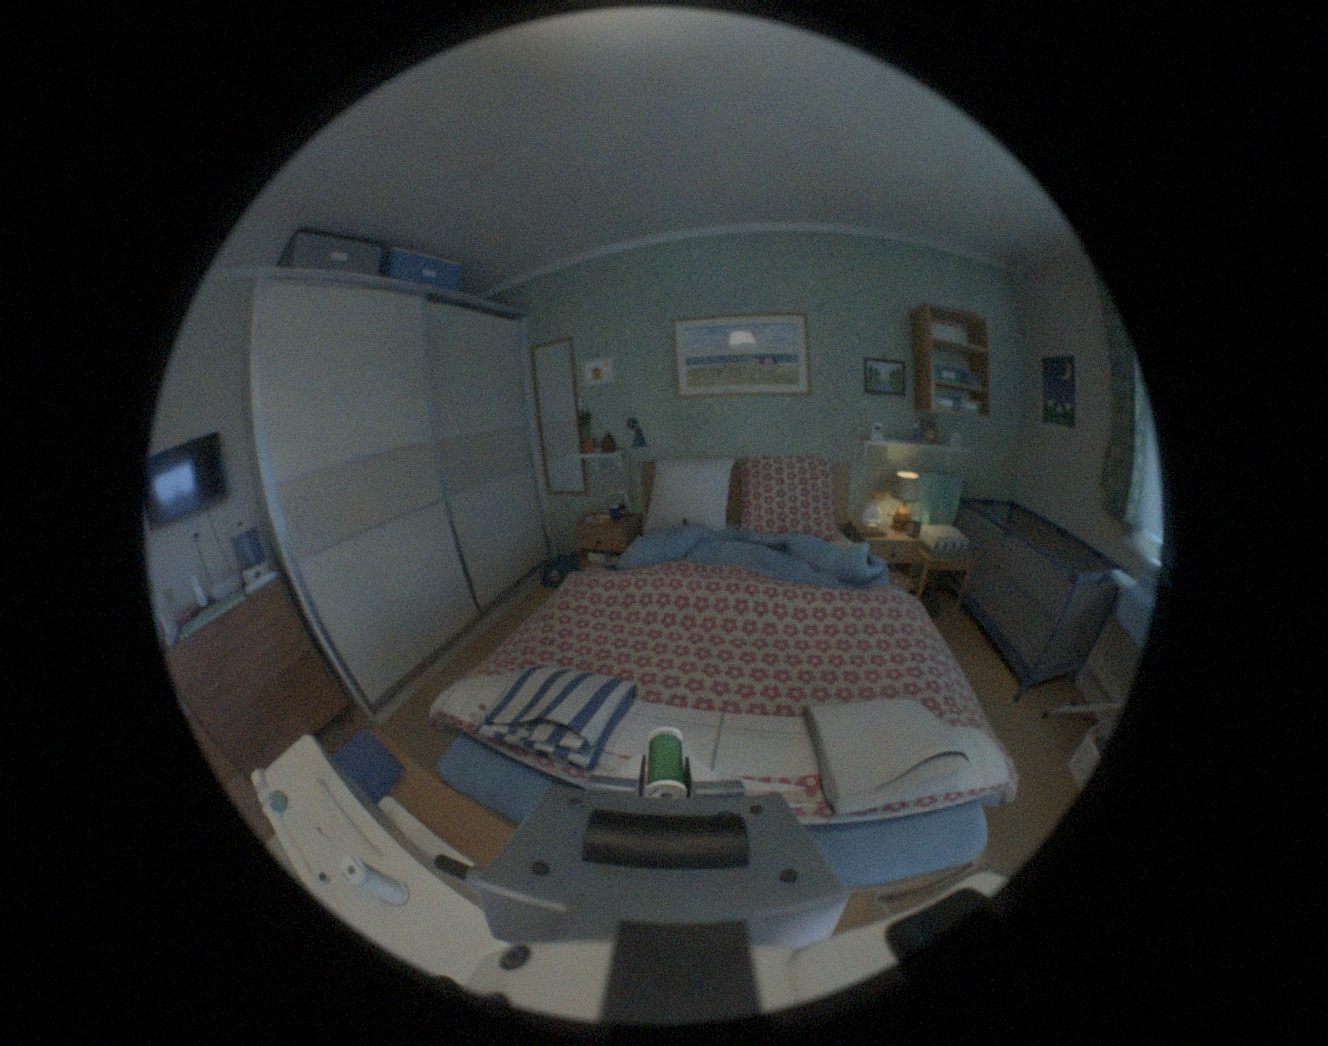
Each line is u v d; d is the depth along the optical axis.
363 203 0.602
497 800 0.505
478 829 0.305
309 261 0.590
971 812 0.260
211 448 0.493
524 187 0.979
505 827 0.320
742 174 0.989
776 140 0.694
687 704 0.743
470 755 0.608
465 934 0.059
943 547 1.457
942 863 0.201
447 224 1.083
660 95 0.490
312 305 0.681
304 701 0.761
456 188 0.821
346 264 0.795
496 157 0.705
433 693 1.364
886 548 1.609
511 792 0.525
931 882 0.225
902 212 0.951
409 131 0.352
